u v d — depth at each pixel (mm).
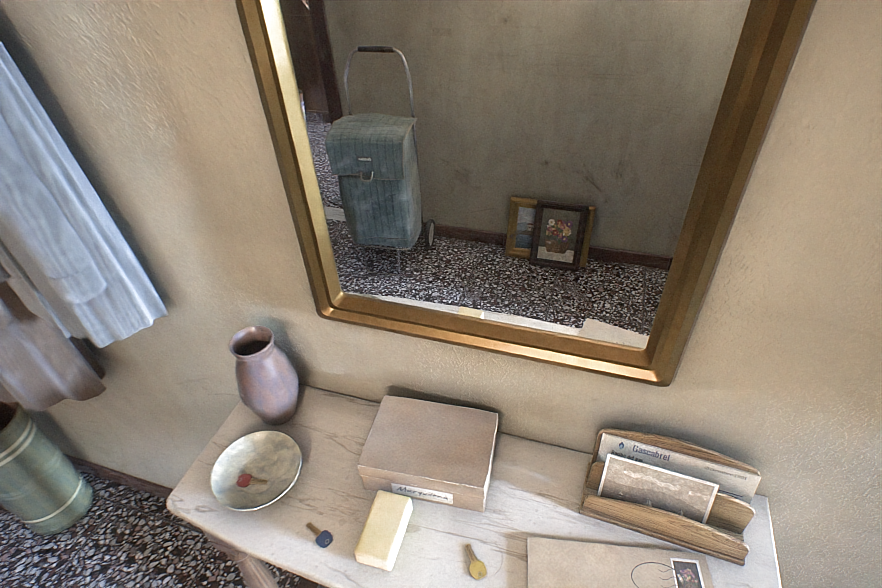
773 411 706
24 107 689
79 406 1476
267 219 776
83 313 869
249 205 769
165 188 802
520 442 907
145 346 1137
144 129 739
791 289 587
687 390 730
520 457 885
